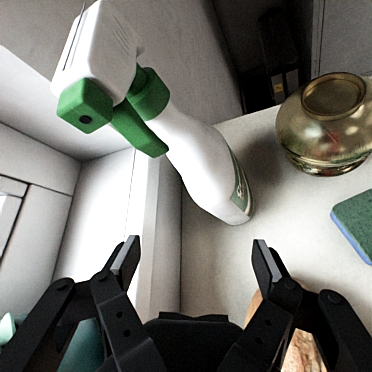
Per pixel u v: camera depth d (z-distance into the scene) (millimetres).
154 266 261
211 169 193
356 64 905
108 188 265
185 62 524
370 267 221
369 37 804
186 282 300
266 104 1432
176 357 77
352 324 90
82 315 107
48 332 86
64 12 213
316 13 727
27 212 236
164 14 460
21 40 169
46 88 190
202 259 303
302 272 245
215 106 718
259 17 1188
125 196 246
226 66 1123
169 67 427
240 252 284
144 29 362
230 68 1250
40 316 90
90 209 265
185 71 511
